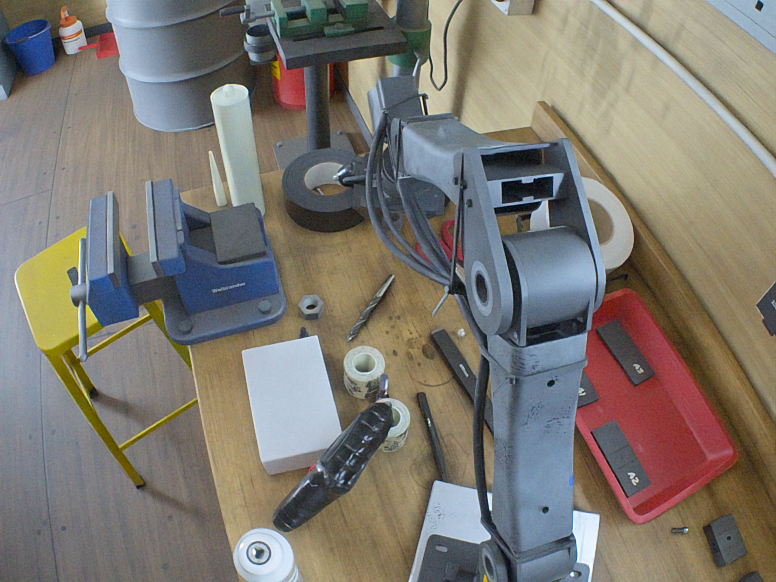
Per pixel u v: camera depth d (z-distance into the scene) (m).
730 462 0.606
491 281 0.347
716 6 0.539
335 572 0.561
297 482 0.621
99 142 2.280
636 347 0.739
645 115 0.756
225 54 2.147
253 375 0.641
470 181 0.350
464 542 0.563
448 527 0.582
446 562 0.550
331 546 0.579
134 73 2.099
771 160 0.534
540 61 0.981
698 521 0.599
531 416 0.389
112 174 2.155
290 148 2.245
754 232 0.610
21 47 2.467
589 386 0.701
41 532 1.302
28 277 1.043
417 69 1.217
